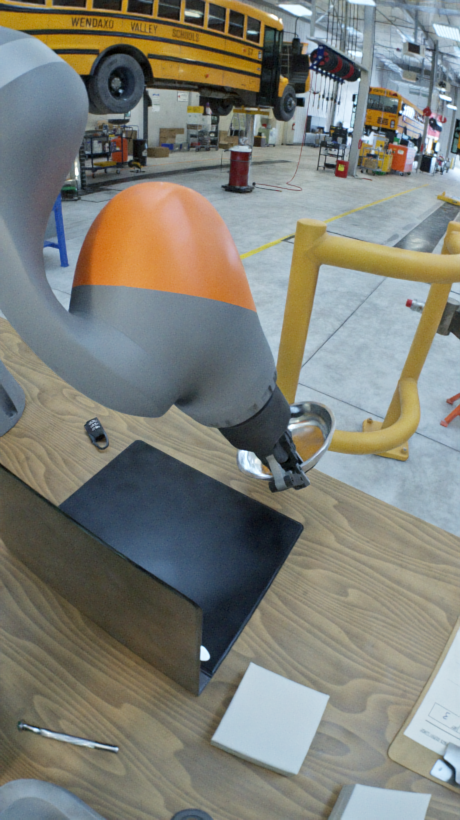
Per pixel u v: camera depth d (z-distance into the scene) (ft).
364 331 9.404
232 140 48.979
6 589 1.529
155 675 1.338
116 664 1.355
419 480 5.792
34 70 0.581
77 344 0.778
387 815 0.829
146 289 0.804
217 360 0.954
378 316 10.153
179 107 42.771
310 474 2.167
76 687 1.268
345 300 10.768
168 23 16.172
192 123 41.490
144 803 0.966
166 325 0.830
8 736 1.073
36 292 0.730
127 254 0.798
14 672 1.271
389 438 4.534
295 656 1.424
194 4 21.354
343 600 1.614
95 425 2.285
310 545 1.823
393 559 1.777
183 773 1.070
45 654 1.347
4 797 0.646
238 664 1.392
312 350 8.502
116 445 2.239
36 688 1.240
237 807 0.978
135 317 0.814
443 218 23.749
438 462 6.111
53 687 1.254
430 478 5.834
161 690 1.297
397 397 5.761
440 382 7.940
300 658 1.419
